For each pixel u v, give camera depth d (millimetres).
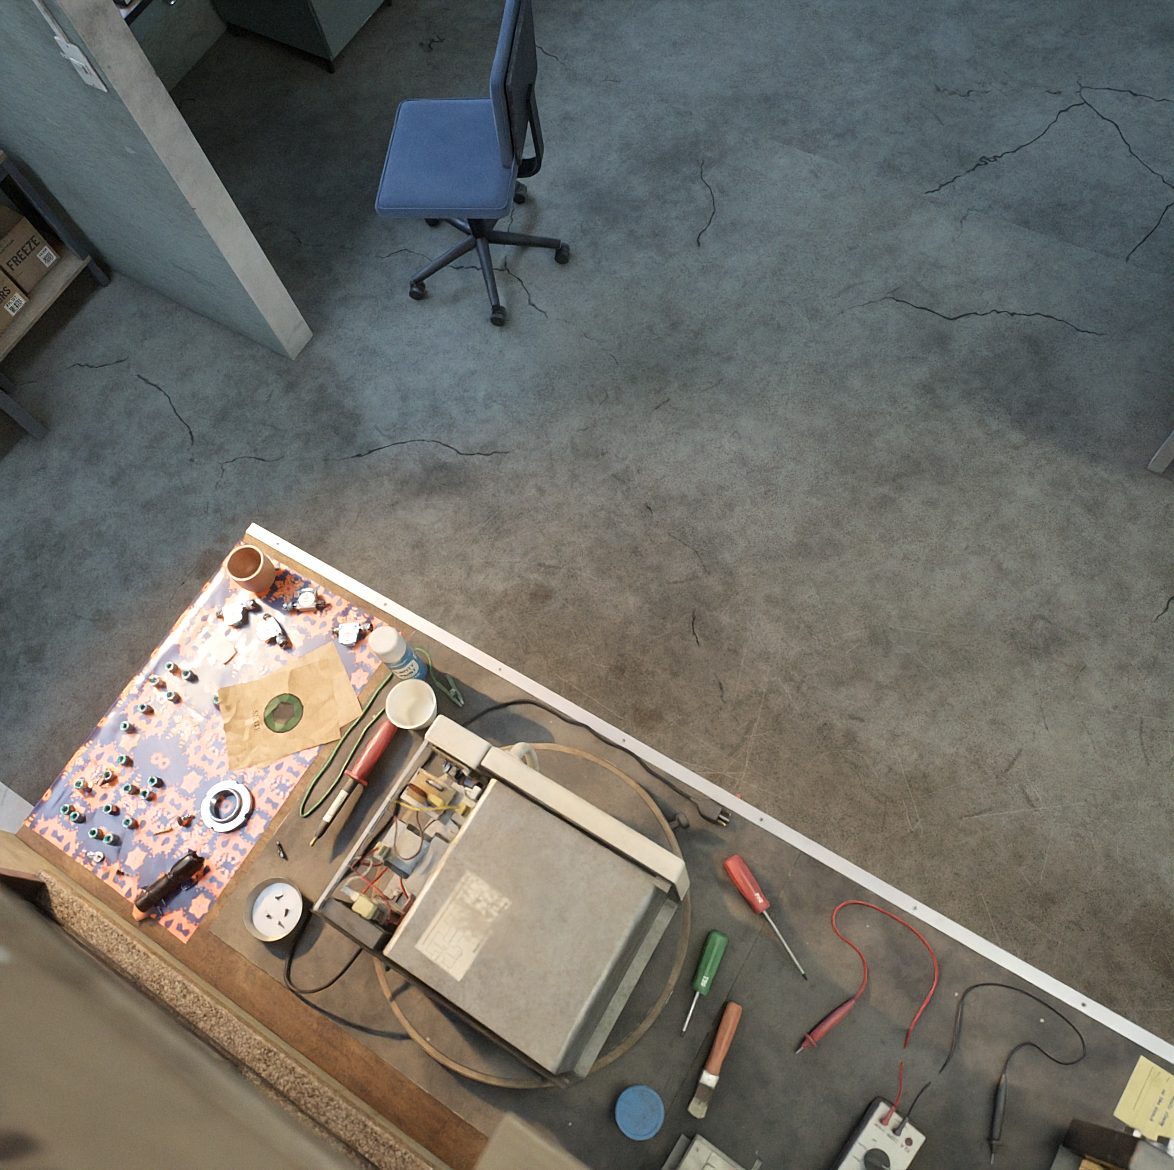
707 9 3780
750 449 3066
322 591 2039
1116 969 2418
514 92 2641
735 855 1719
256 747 1927
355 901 1504
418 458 3200
